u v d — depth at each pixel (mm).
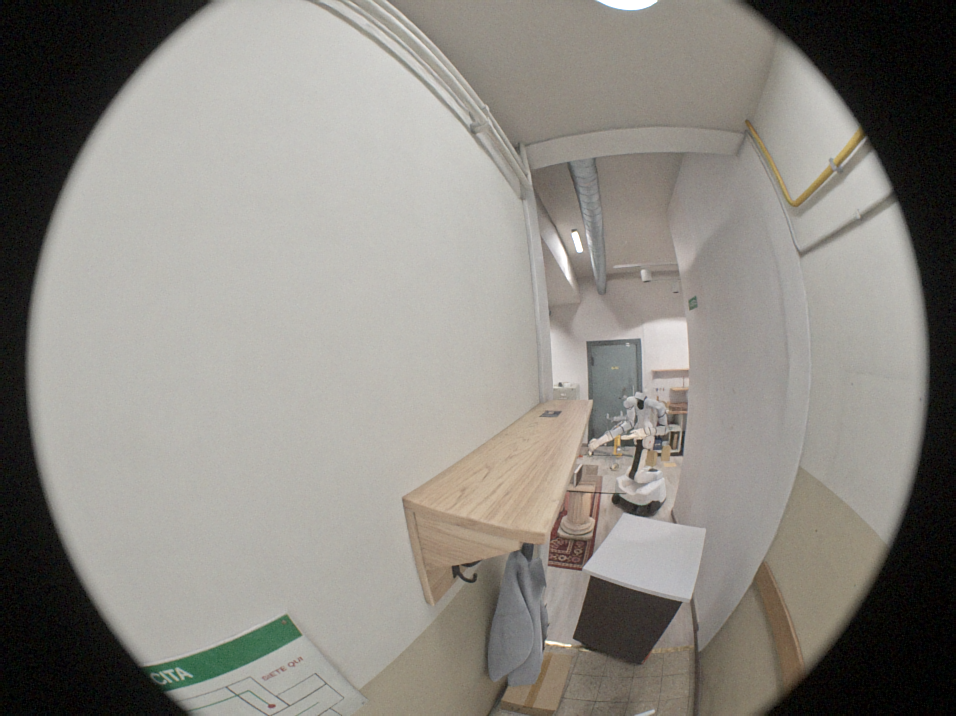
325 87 172
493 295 626
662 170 1410
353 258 270
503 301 684
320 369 235
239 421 155
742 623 327
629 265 2996
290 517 182
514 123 772
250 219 153
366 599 234
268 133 137
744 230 772
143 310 76
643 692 411
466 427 490
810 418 409
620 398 4534
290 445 198
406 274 354
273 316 188
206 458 122
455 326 469
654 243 2910
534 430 616
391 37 229
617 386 4621
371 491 280
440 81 409
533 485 341
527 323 873
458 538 286
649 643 628
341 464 248
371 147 270
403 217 344
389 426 318
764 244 629
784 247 473
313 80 151
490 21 277
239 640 72
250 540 138
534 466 407
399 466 328
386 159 300
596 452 4413
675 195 1635
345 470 252
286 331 201
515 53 409
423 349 387
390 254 324
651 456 3527
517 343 769
